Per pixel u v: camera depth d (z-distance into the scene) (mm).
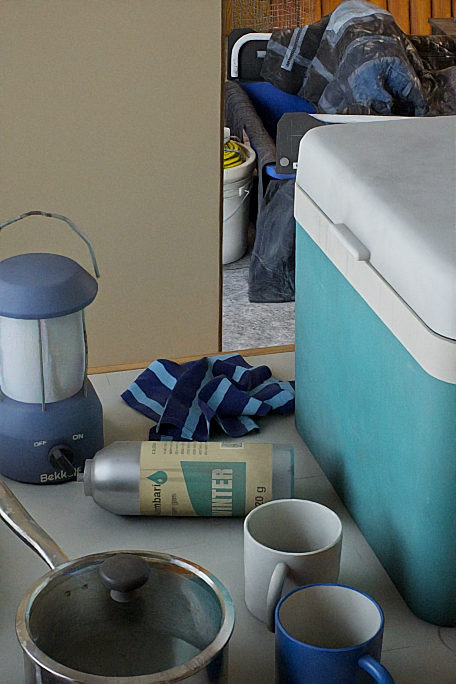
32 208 1546
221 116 1564
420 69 4373
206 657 981
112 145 1539
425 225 1098
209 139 1566
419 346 1067
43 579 1059
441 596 1138
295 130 3719
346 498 1301
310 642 1095
